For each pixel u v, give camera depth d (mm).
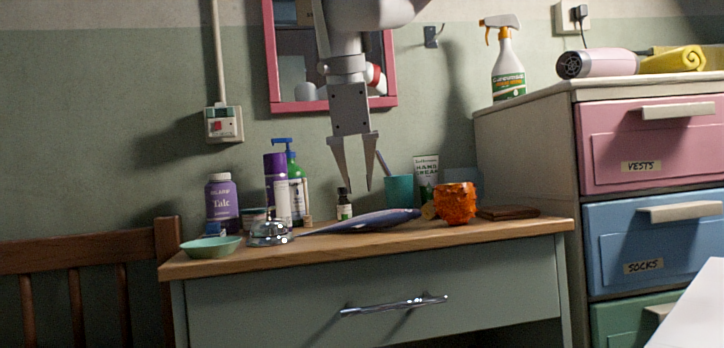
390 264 698
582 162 766
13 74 950
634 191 798
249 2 1048
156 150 1005
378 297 694
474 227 744
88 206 976
